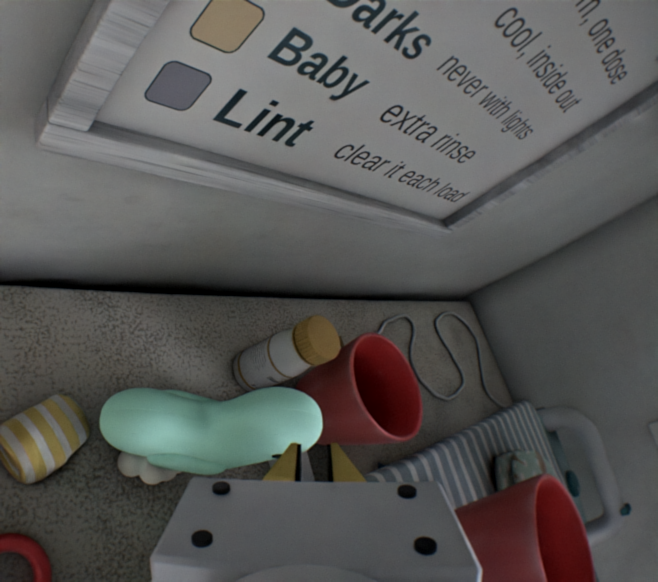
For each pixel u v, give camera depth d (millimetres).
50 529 271
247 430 263
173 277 440
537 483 269
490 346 836
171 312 425
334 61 222
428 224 422
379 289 663
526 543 237
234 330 460
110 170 274
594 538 528
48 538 267
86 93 191
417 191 376
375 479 317
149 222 339
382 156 313
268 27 195
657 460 577
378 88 248
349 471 181
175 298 436
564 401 712
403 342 641
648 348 619
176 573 106
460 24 216
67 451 276
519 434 490
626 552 579
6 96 205
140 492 319
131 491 316
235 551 109
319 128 269
